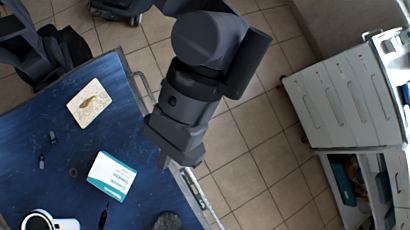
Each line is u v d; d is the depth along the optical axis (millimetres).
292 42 1872
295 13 1884
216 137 1560
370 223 2081
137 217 648
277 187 1694
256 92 1700
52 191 541
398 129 986
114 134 649
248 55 296
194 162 383
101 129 635
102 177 558
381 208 1471
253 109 1679
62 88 588
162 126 373
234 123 1616
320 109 1433
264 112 1709
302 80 1454
